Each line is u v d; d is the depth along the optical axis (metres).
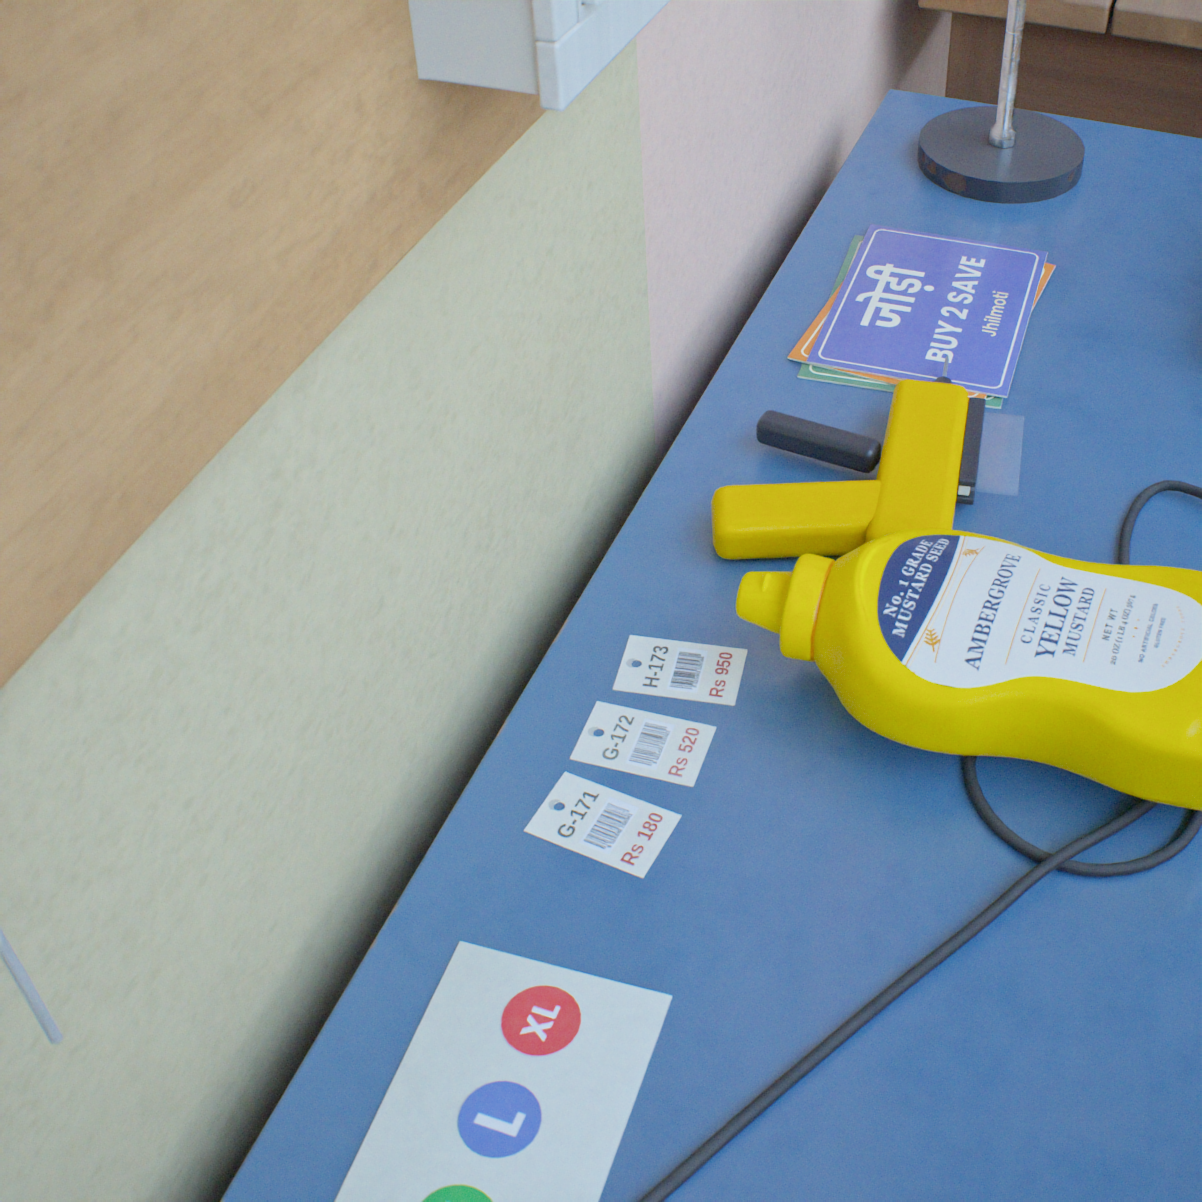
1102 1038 0.476
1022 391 0.738
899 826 0.541
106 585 0.375
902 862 0.529
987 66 1.056
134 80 0.318
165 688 0.410
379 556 0.516
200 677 0.426
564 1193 0.436
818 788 0.554
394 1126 0.451
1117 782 0.525
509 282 0.569
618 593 0.631
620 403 0.717
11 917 0.363
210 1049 0.471
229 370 0.377
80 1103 0.406
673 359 0.780
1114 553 0.650
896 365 0.747
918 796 0.551
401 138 0.434
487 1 0.411
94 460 0.334
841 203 0.876
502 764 0.562
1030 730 0.529
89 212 0.314
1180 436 0.712
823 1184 0.440
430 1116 0.454
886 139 0.937
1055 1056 0.472
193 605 0.415
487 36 0.418
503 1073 0.465
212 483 0.412
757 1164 0.445
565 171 0.596
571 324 0.638
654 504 0.674
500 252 0.556
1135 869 0.522
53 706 0.364
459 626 0.594
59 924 0.383
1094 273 0.820
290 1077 0.530
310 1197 0.434
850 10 0.972
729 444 0.706
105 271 0.323
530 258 0.583
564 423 0.654
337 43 0.391
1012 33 0.854
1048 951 0.501
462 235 0.524
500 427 0.591
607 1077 0.465
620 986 0.490
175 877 0.433
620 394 0.715
